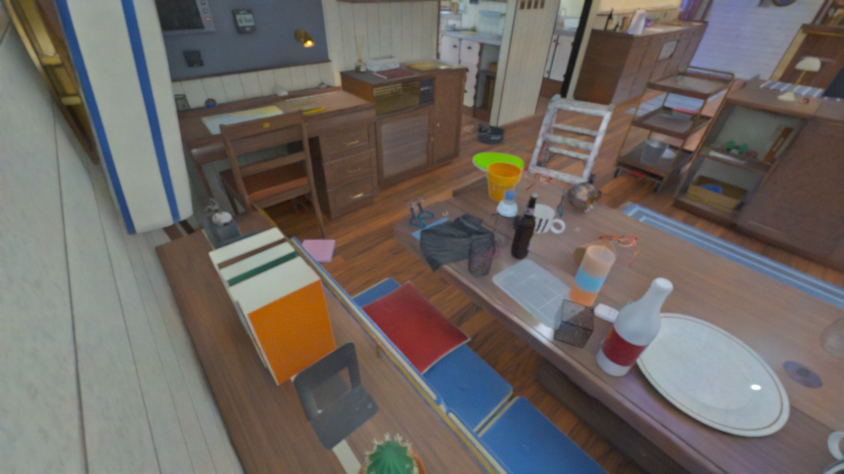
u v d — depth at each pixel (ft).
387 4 8.482
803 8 19.337
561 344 2.914
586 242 4.035
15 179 0.695
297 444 1.708
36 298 0.543
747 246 8.041
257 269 1.842
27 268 0.562
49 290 0.605
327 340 2.032
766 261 7.593
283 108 6.979
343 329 2.261
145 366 1.010
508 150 12.072
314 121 6.597
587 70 15.834
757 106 7.210
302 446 1.702
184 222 7.388
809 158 6.955
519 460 3.098
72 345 0.591
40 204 0.773
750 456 2.262
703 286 3.505
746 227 8.147
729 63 22.273
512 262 3.723
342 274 6.954
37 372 0.449
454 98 9.581
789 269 7.401
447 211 4.484
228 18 6.428
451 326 3.993
